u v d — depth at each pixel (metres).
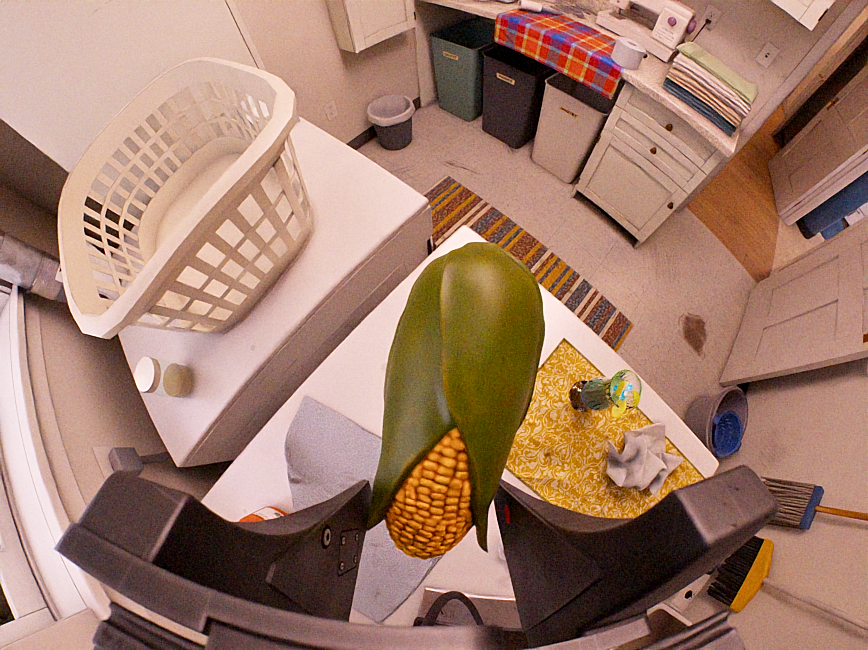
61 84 0.233
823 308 0.786
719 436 1.151
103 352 0.586
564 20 0.944
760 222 1.683
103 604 0.167
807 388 0.811
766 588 0.448
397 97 1.617
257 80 0.335
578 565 0.052
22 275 0.303
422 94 1.836
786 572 0.423
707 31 0.701
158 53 0.375
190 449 0.456
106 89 0.331
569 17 0.961
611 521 0.060
